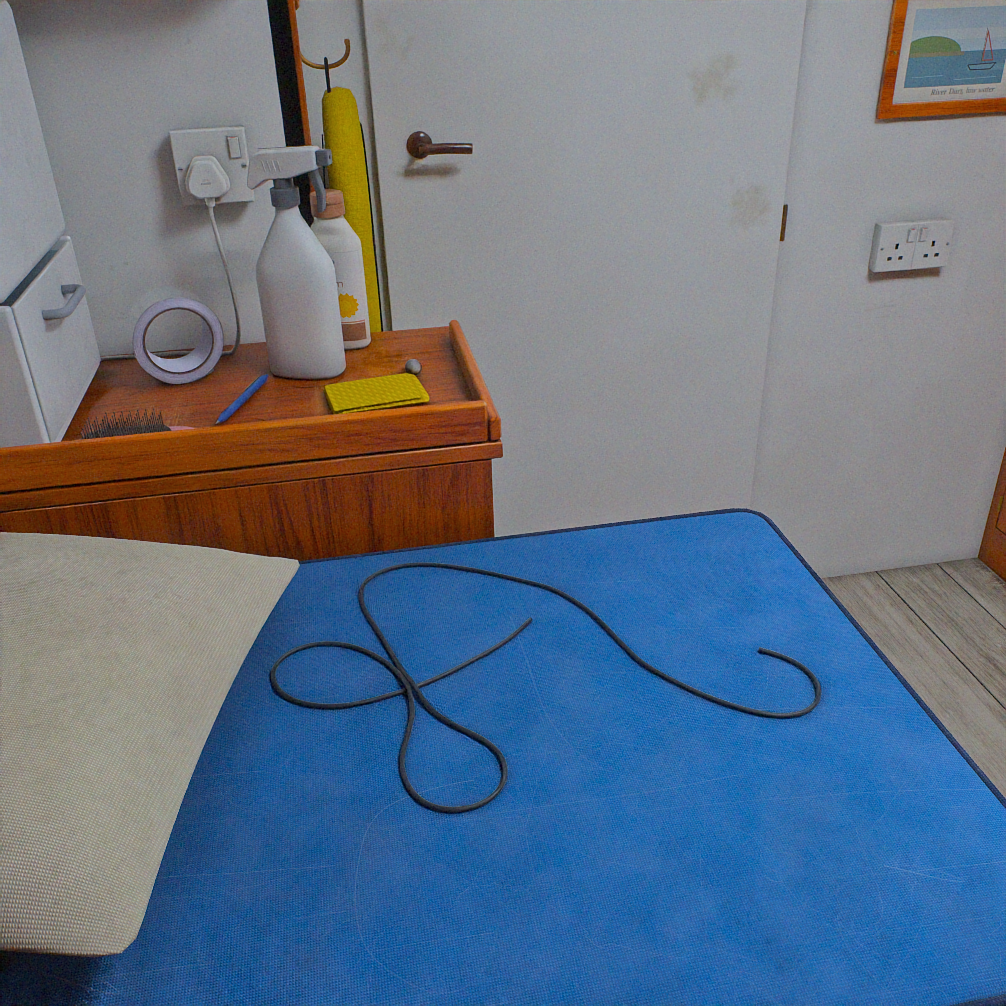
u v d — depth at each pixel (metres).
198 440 0.940
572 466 1.883
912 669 1.884
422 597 0.911
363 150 1.302
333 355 1.149
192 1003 0.562
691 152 1.630
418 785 0.698
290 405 1.098
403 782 0.701
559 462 1.873
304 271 1.095
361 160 1.277
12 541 0.802
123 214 1.182
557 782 0.699
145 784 0.616
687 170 1.643
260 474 0.969
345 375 1.173
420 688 0.791
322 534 1.015
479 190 1.596
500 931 0.597
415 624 0.870
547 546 0.993
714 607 0.889
